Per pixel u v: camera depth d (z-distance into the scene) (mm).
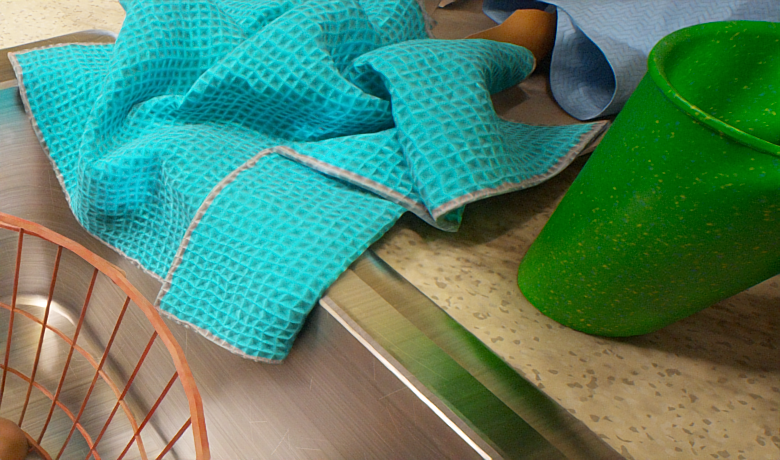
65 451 465
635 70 344
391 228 319
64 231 491
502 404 254
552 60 368
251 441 370
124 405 357
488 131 294
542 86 385
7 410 486
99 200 372
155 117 366
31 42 427
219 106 357
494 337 277
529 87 384
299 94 324
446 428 254
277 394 336
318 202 313
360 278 295
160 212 365
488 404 254
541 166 308
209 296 326
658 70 218
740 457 244
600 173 243
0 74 405
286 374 325
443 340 272
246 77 333
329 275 288
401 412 270
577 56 365
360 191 319
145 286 424
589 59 366
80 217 405
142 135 367
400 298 286
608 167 239
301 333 306
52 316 544
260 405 352
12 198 470
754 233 214
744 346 274
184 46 373
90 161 359
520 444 244
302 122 350
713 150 206
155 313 309
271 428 350
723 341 276
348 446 303
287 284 294
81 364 513
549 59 402
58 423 479
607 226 244
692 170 213
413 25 378
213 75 339
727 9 345
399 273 296
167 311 341
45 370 509
